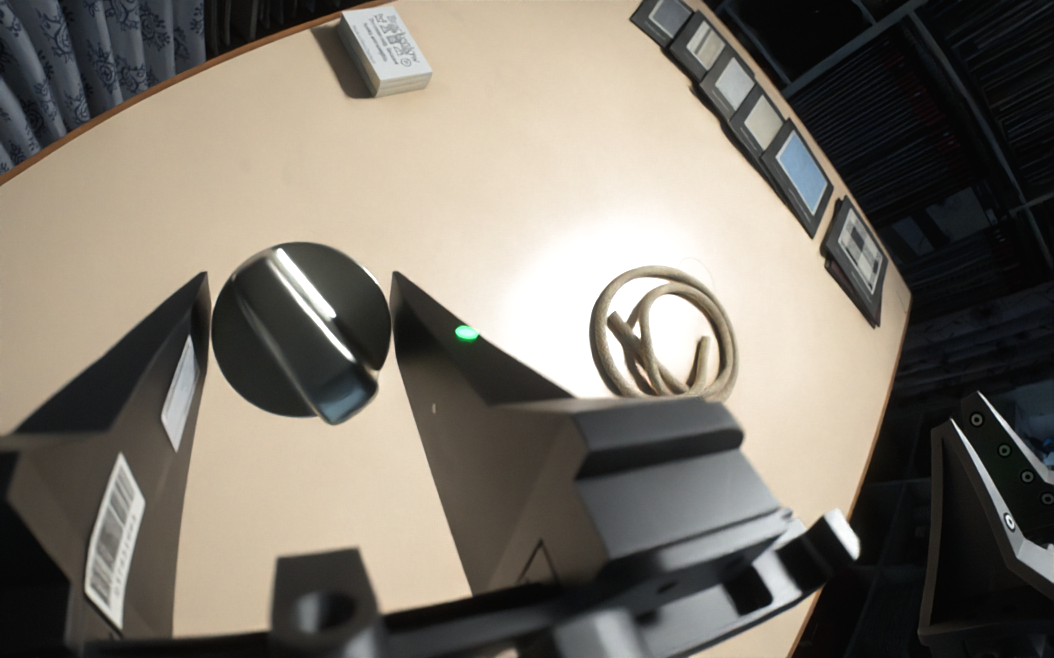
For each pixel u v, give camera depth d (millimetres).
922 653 1229
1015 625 118
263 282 92
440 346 94
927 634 146
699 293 594
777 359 652
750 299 658
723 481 66
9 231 295
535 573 71
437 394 99
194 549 314
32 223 306
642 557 56
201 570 312
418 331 104
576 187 567
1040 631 112
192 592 304
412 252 453
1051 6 1060
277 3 1378
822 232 811
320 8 1530
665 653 64
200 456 333
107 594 52
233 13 1328
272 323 93
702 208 664
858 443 700
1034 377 1501
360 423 393
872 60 1614
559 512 64
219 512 329
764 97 828
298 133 432
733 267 659
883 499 1761
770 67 1850
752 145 755
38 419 55
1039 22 1073
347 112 461
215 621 305
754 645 510
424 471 405
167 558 77
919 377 1924
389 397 409
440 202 481
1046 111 1173
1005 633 121
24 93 807
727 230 676
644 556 56
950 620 144
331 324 108
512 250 503
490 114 540
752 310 654
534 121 567
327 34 474
